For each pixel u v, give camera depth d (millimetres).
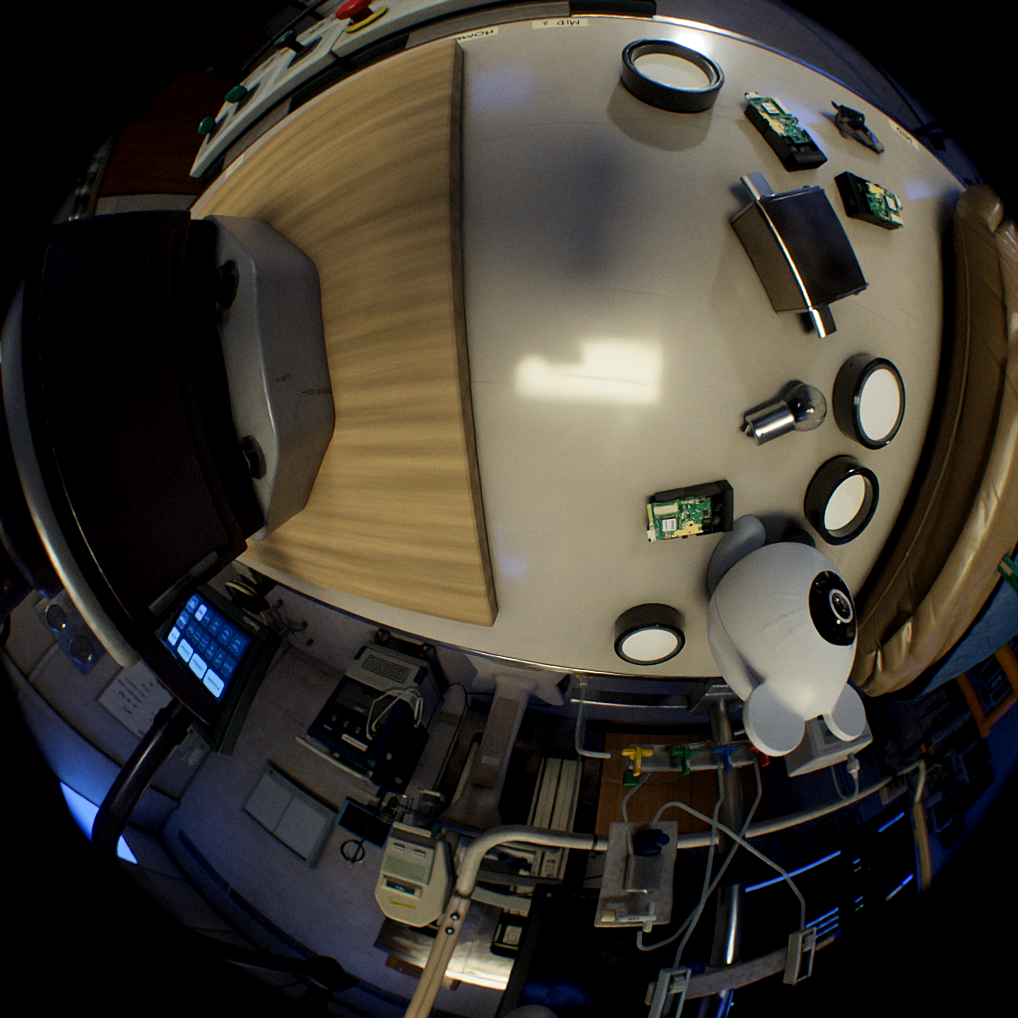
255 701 1830
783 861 207
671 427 141
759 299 102
